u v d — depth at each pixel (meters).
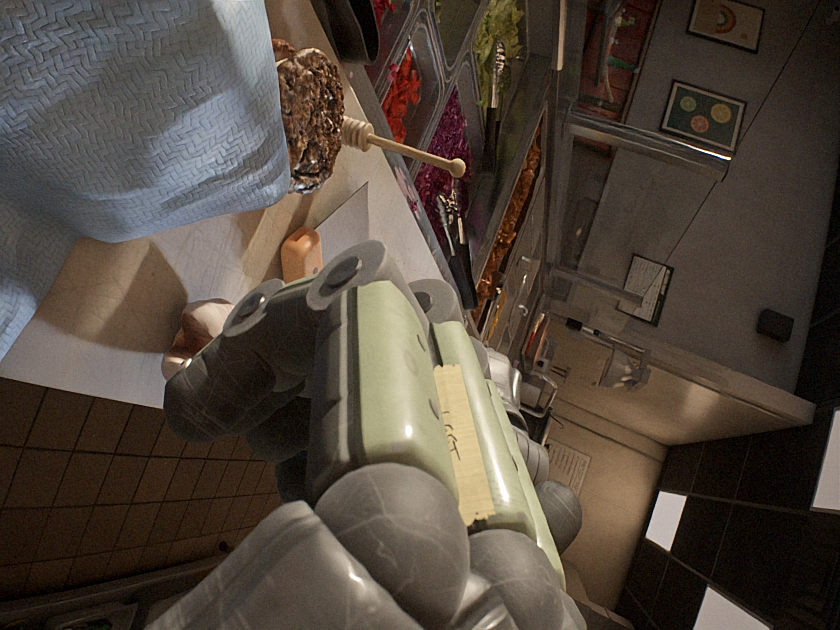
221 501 2.054
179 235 0.275
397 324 0.057
